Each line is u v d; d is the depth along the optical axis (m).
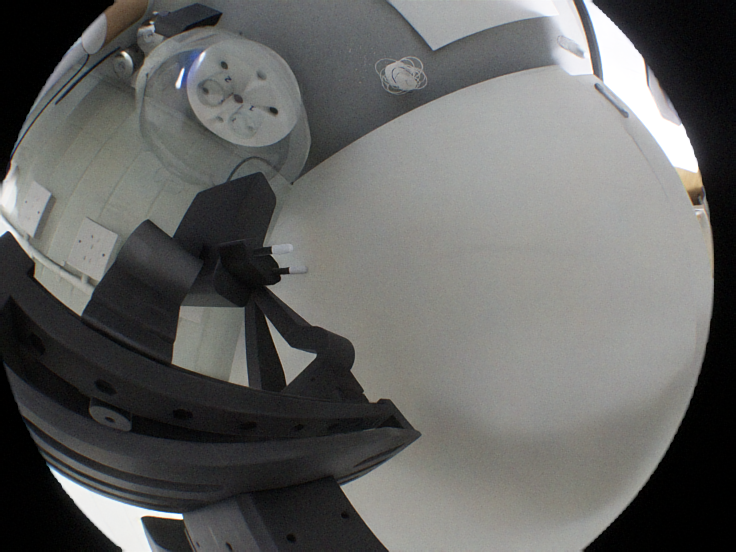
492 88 0.156
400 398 0.122
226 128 0.281
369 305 0.171
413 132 0.221
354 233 0.220
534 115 0.114
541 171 0.105
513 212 0.114
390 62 0.204
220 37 0.154
